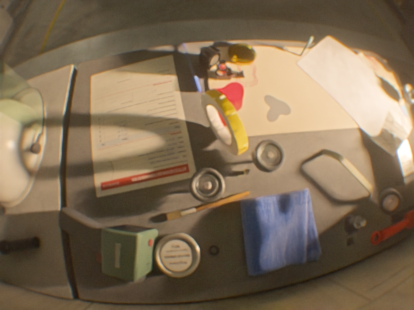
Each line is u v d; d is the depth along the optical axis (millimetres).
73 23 1519
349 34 1599
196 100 421
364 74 459
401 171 371
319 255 352
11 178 311
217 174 343
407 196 391
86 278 332
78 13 1555
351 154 409
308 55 459
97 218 361
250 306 301
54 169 377
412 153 419
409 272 222
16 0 1616
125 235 278
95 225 318
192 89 426
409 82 479
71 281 337
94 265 339
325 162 402
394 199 350
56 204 361
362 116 428
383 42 1637
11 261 319
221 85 427
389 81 465
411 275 209
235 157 397
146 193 376
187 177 385
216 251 356
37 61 1411
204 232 365
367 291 236
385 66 478
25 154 338
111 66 436
